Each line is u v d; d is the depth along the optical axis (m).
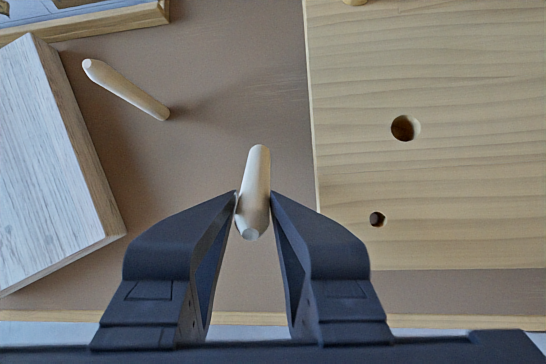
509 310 0.237
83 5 0.322
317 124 0.178
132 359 0.053
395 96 0.172
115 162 0.315
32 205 0.283
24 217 0.283
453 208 0.159
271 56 0.300
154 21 0.319
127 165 0.313
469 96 0.165
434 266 0.157
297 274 0.105
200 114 0.305
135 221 0.303
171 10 0.327
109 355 0.053
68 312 0.303
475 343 0.062
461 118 0.164
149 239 0.072
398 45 0.175
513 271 0.240
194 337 0.078
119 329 0.057
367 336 0.059
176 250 0.069
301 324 0.082
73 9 0.326
